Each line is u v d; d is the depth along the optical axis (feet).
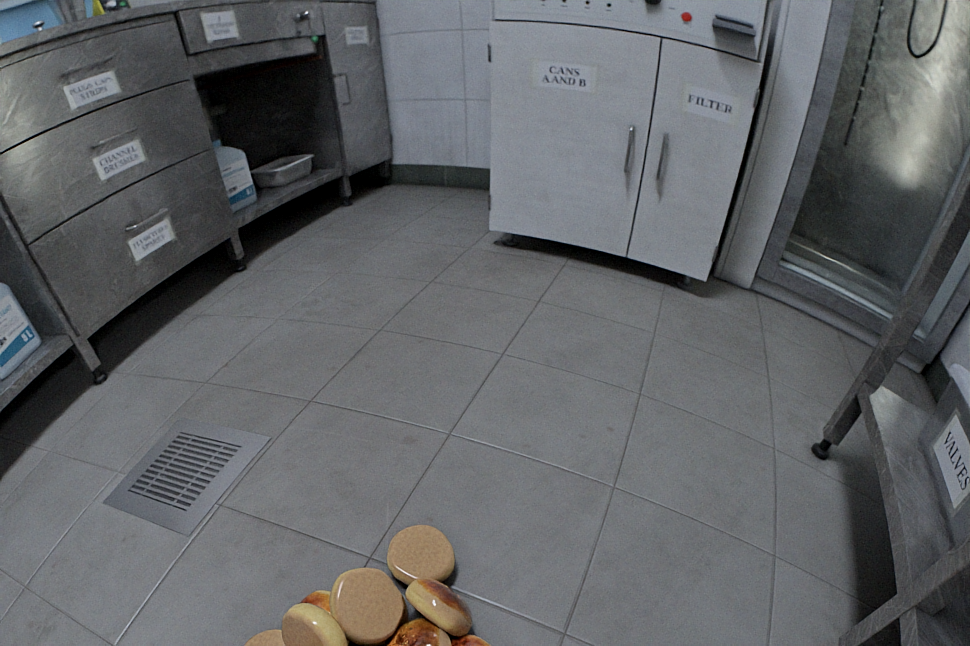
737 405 2.578
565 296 3.295
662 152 2.244
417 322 3.232
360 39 3.115
